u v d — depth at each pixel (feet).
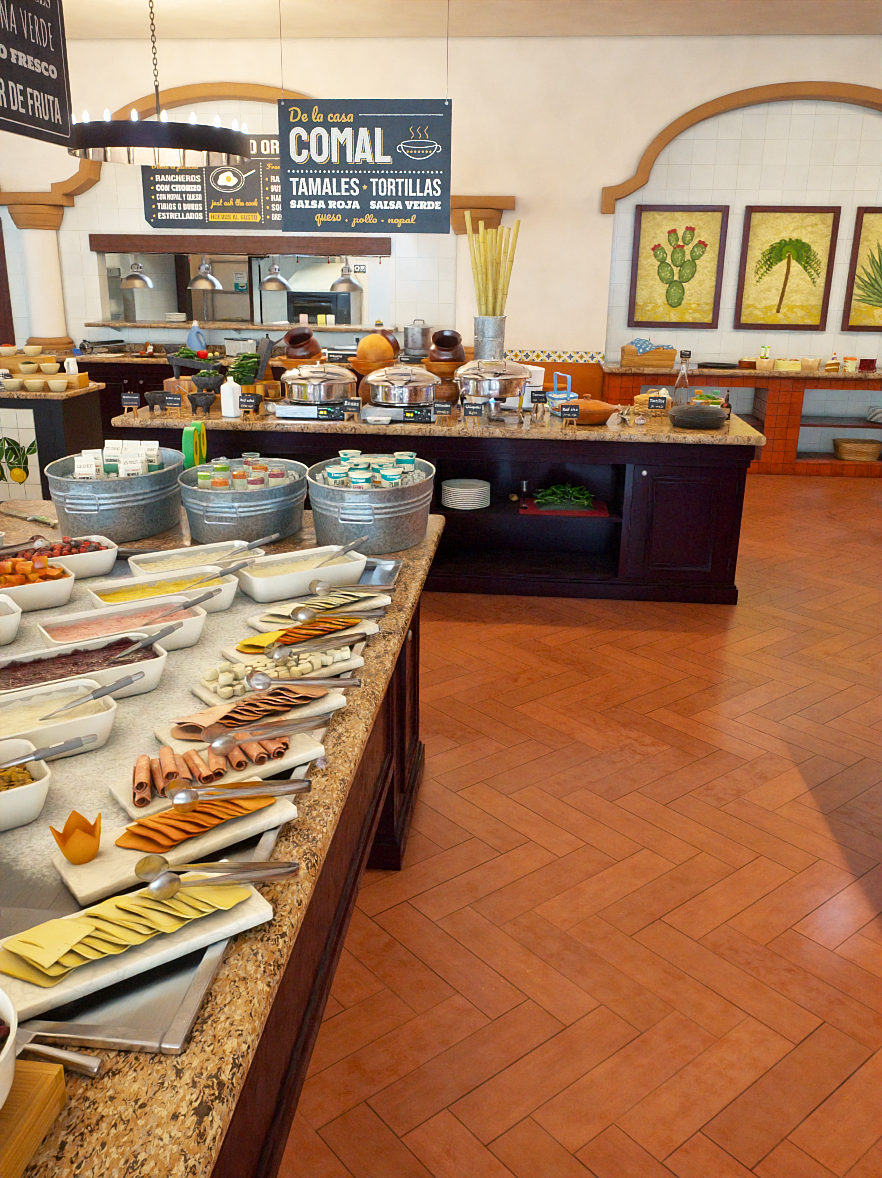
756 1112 6.890
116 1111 3.146
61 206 29.951
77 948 3.611
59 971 3.548
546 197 28.415
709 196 28.297
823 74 26.801
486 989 8.029
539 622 16.406
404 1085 7.074
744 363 28.446
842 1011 7.846
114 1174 2.928
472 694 13.592
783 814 10.690
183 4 24.366
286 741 5.282
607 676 14.261
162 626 6.834
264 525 9.510
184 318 31.269
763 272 28.713
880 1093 7.065
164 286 40.742
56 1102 3.112
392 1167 6.428
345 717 5.922
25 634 7.278
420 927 8.772
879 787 11.283
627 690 13.795
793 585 18.547
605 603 17.391
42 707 5.714
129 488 9.407
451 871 9.594
